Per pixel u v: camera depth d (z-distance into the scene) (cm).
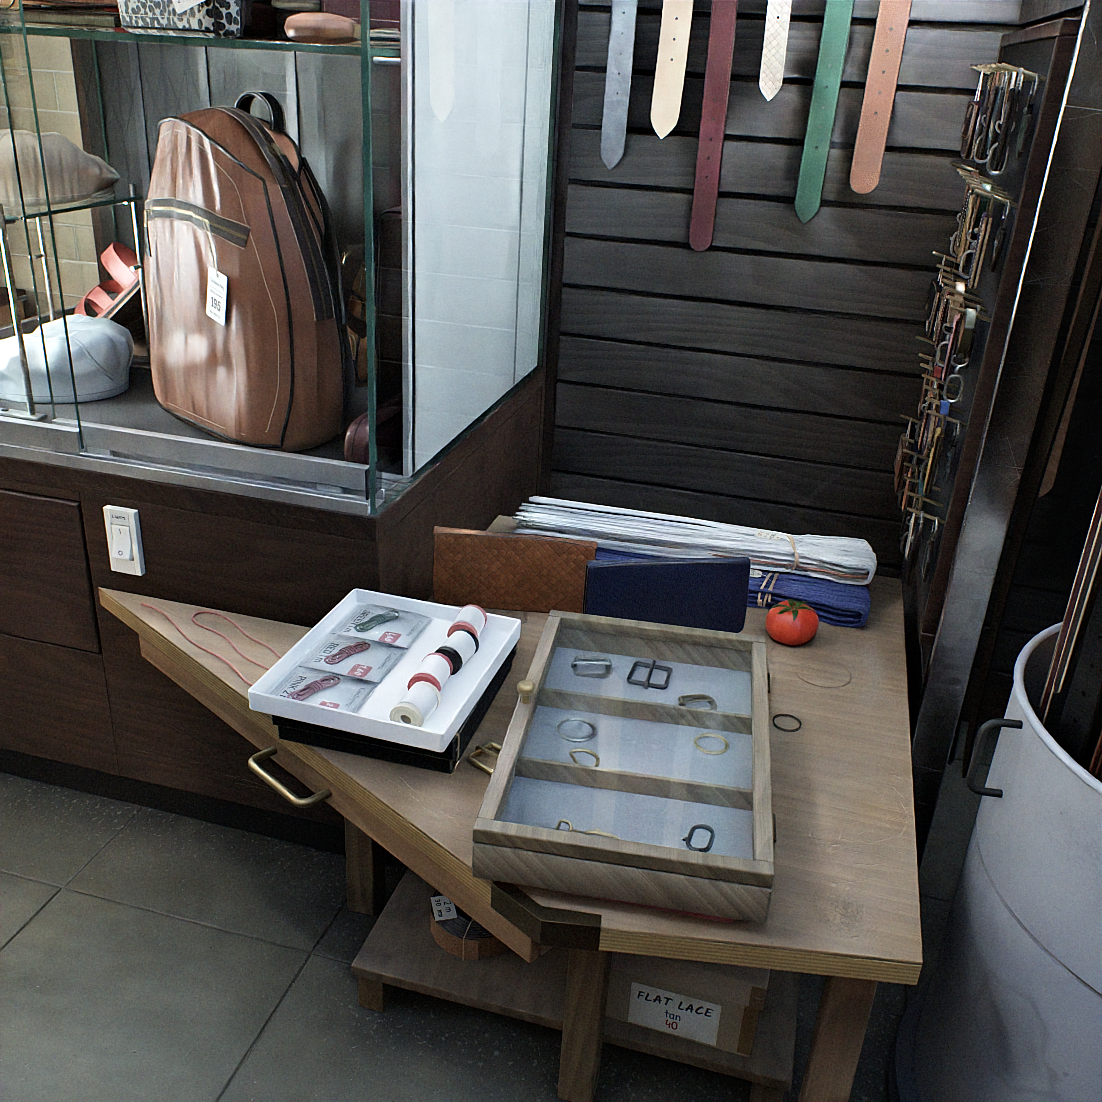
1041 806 84.0
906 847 90.7
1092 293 104.3
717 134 147.1
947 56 138.6
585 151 155.4
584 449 174.0
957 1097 97.1
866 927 82.0
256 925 126.7
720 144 147.4
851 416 160.4
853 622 126.1
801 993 121.8
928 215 146.7
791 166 148.8
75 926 125.1
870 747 103.9
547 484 180.3
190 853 137.2
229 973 120.0
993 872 91.2
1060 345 148.7
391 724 92.9
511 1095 107.9
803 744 103.7
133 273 165.2
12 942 122.4
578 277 163.0
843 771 100.1
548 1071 110.7
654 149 152.7
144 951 122.2
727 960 80.9
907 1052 110.0
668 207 155.4
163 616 119.8
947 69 139.1
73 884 131.2
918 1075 106.1
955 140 142.1
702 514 173.0
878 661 119.1
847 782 98.6
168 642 115.6
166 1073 108.1
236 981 119.1
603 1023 105.4
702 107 146.5
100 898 129.6
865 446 161.5
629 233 158.3
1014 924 87.9
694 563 118.1
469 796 93.8
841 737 105.2
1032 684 101.2
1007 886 88.8
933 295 137.6
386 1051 111.8
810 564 130.9
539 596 124.0
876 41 137.7
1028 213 98.3
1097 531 82.5
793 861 88.4
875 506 164.8
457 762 97.7
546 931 81.2
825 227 150.7
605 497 176.4
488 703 105.8
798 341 158.0
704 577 118.9
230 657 112.6
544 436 176.9
